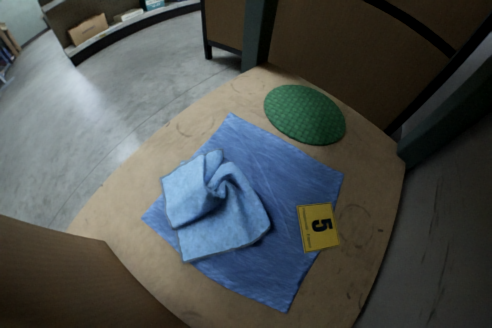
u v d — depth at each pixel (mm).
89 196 375
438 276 159
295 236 247
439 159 287
